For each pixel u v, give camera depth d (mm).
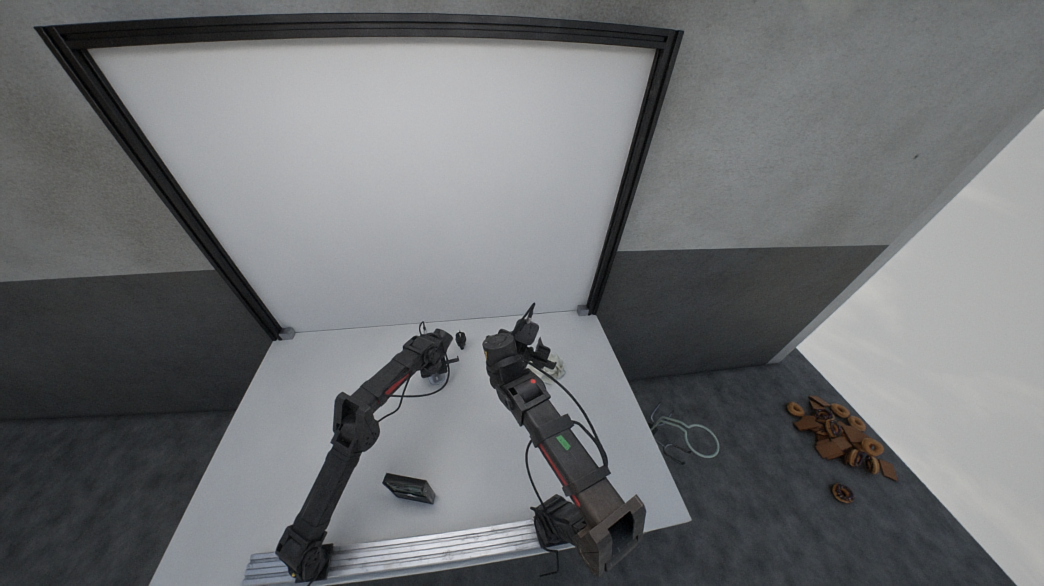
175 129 647
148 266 971
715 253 1248
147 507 1291
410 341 783
